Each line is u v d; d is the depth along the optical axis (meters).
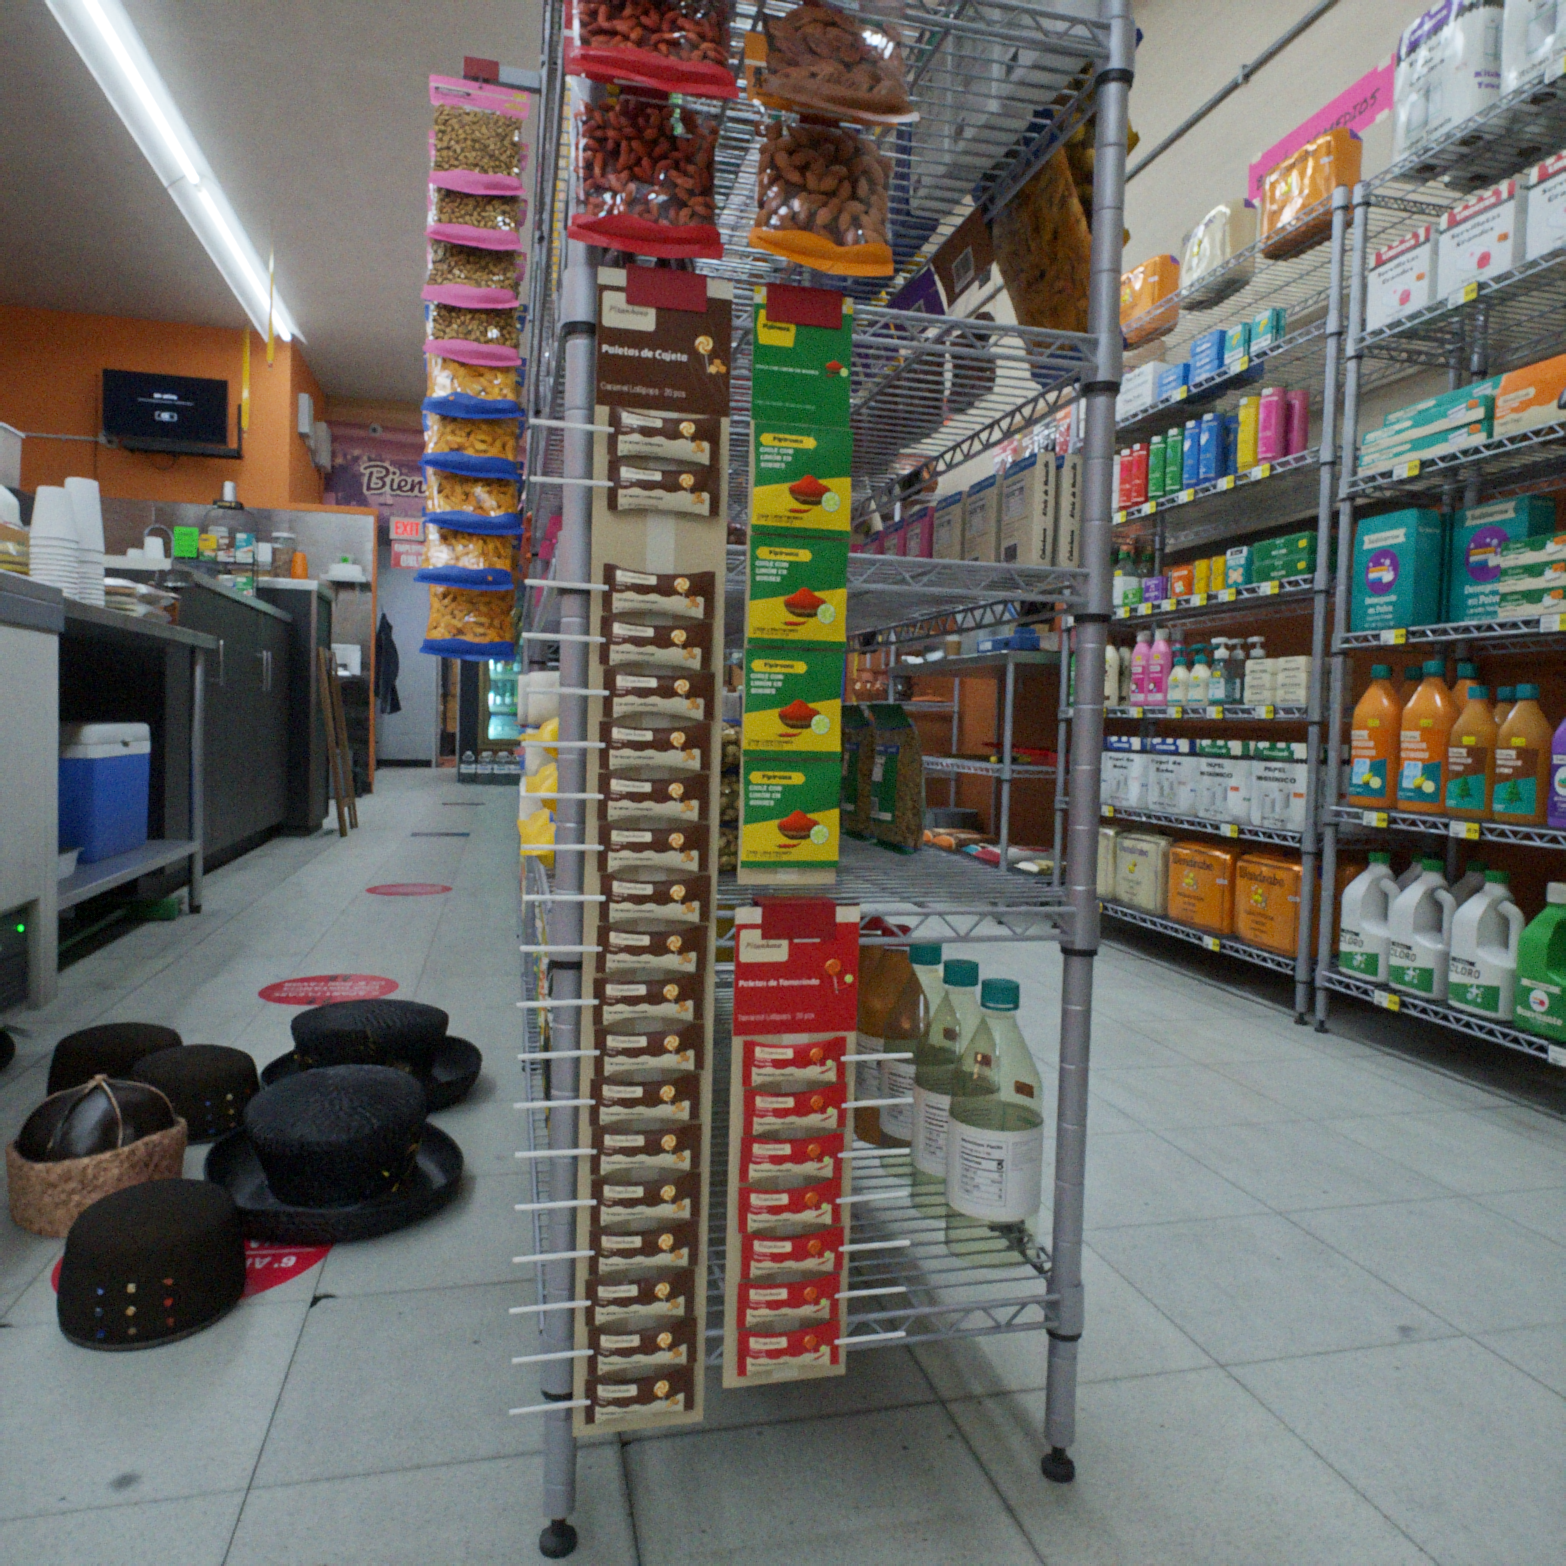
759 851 0.846
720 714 0.840
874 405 1.126
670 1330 0.843
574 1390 0.838
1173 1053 2.234
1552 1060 1.872
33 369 7.905
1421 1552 0.879
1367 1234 1.442
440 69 4.820
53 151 5.636
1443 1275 1.337
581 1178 0.831
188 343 8.133
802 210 0.806
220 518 8.238
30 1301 1.188
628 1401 0.834
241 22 4.529
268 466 8.300
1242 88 3.338
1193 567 2.920
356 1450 0.964
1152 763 3.086
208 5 4.426
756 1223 0.855
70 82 5.004
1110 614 0.922
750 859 0.846
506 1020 2.334
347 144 5.481
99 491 8.040
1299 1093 2.006
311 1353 1.107
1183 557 3.581
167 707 3.505
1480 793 2.055
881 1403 1.052
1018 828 4.706
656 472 0.809
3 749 1.778
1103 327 0.910
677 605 0.817
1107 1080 2.048
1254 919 2.660
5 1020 1.849
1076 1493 0.936
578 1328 0.836
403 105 5.114
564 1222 0.837
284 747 5.352
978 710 5.129
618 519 0.815
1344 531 2.377
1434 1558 0.873
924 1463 0.968
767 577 0.838
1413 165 2.206
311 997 2.472
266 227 6.455
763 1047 0.851
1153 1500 0.930
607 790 0.816
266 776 4.964
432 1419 1.009
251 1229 1.318
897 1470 0.958
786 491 0.837
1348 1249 1.398
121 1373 1.065
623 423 0.804
